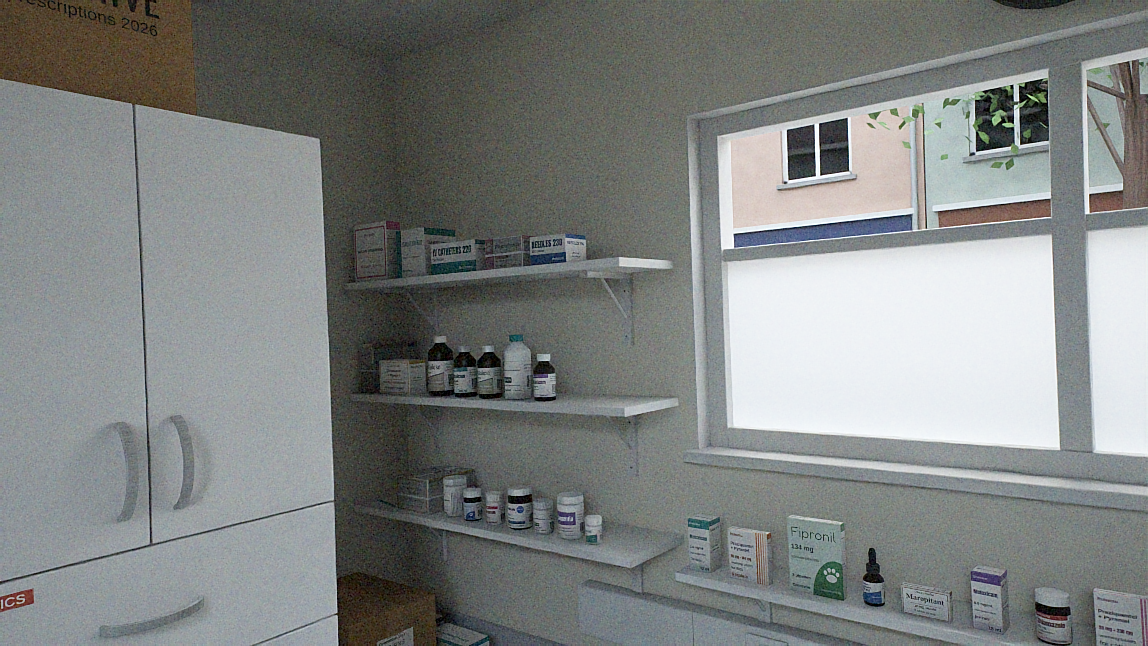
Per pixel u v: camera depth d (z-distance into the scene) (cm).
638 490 171.8
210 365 117.2
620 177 172.5
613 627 171.2
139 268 109.9
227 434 119.0
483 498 202.5
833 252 149.1
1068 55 124.7
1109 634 109.8
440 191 209.7
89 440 104.6
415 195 216.1
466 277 175.4
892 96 141.1
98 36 113.7
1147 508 113.5
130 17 117.0
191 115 116.2
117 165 108.2
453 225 206.9
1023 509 125.5
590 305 178.8
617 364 174.4
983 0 127.2
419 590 186.4
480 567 203.8
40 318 100.7
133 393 108.9
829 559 134.0
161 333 111.9
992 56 131.1
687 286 162.6
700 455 158.5
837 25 141.8
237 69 185.2
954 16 129.9
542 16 185.4
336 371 203.6
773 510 152.0
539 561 190.8
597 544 159.6
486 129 198.2
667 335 166.0
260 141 124.4
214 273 118.0
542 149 186.6
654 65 166.3
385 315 216.3
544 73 185.5
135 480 105.2
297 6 181.5
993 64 131.1
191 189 115.8
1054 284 126.6
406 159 218.1
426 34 201.0
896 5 135.5
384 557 214.1
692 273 161.7
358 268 203.7
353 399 203.2
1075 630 119.1
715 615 156.5
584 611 176.2
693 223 162.6
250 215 122.7
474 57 200.1
